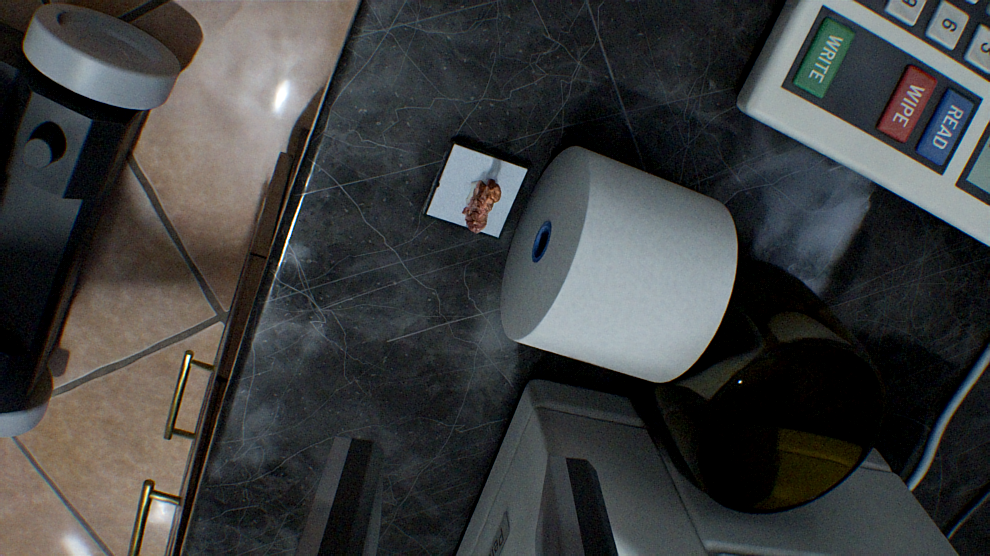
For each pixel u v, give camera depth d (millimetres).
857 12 300
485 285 355
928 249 381
